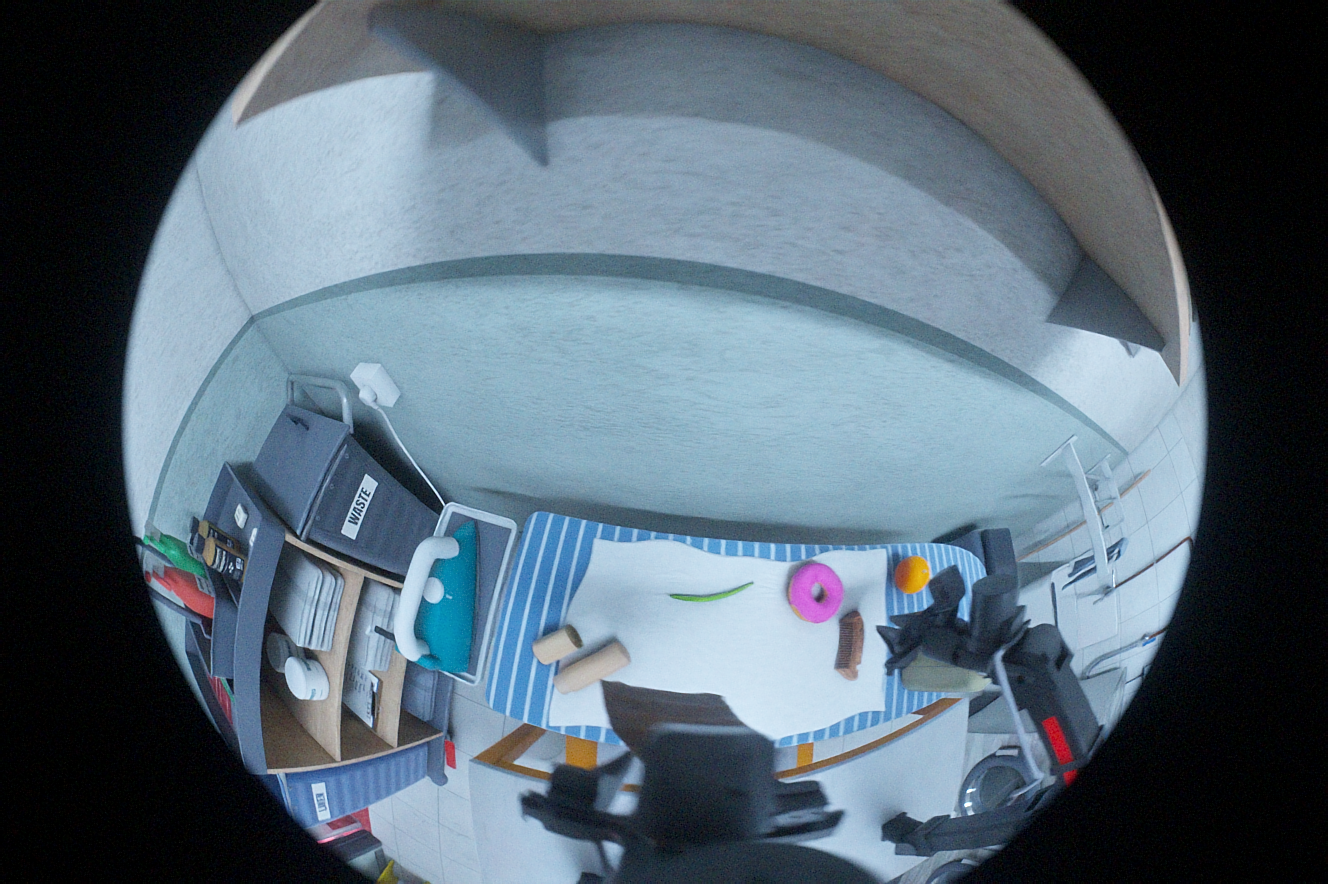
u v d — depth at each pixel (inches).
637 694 6.69
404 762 12.39
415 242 9.24
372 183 6.44
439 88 4.17
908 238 7.32
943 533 31.15
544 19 2.51
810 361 12.70
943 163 4.70
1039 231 4.18
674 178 7.60
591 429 19.20
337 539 15.71
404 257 9.77
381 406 21.16
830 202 7.27
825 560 18.61
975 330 9.03
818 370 13.02
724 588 17.52
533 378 15.92
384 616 21.03
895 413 14.33
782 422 16.34
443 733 21.96
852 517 26.64
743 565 18.43
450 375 16.47
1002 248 5.77
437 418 21.08
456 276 10.83
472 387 17.20
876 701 11.88
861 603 16.58
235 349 9.44
